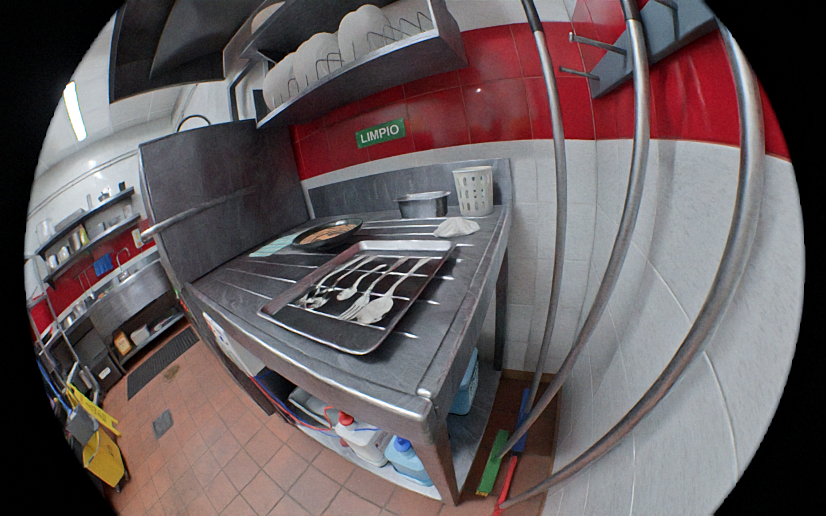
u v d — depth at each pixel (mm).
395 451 522
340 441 741
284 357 224
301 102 608
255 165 800
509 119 603
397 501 599
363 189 925
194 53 639
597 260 595
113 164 1103
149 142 373
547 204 670
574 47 392
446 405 192
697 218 134
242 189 736
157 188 446
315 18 500
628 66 178
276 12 396
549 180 635
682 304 164
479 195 608
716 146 75
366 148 856
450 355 200
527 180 667
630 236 226
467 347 239
